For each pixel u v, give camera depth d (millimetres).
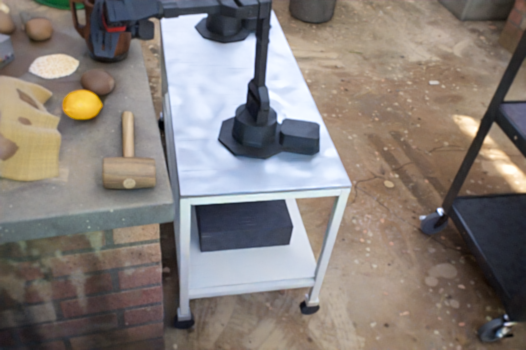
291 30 3528
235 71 1827
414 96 3085
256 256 1783
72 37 1628
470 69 3411
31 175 1157
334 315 1902
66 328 1400
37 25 1559
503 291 1827
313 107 1718
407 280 2061
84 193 1146
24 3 1754
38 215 1086
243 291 1707
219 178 1415
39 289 1263
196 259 1745
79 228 1135
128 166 1126
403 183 2491
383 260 2123
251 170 1453
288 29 3535
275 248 1819
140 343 1547
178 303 1865
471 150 1963
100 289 1329
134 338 1523
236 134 1519
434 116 2951
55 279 1261
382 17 3847
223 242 1752
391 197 2409
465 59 3508
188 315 1731
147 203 1147
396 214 2330
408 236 2238
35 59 1512
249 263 1758
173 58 1844
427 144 2746
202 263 1735
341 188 1458
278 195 1428
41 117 1201
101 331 1459
